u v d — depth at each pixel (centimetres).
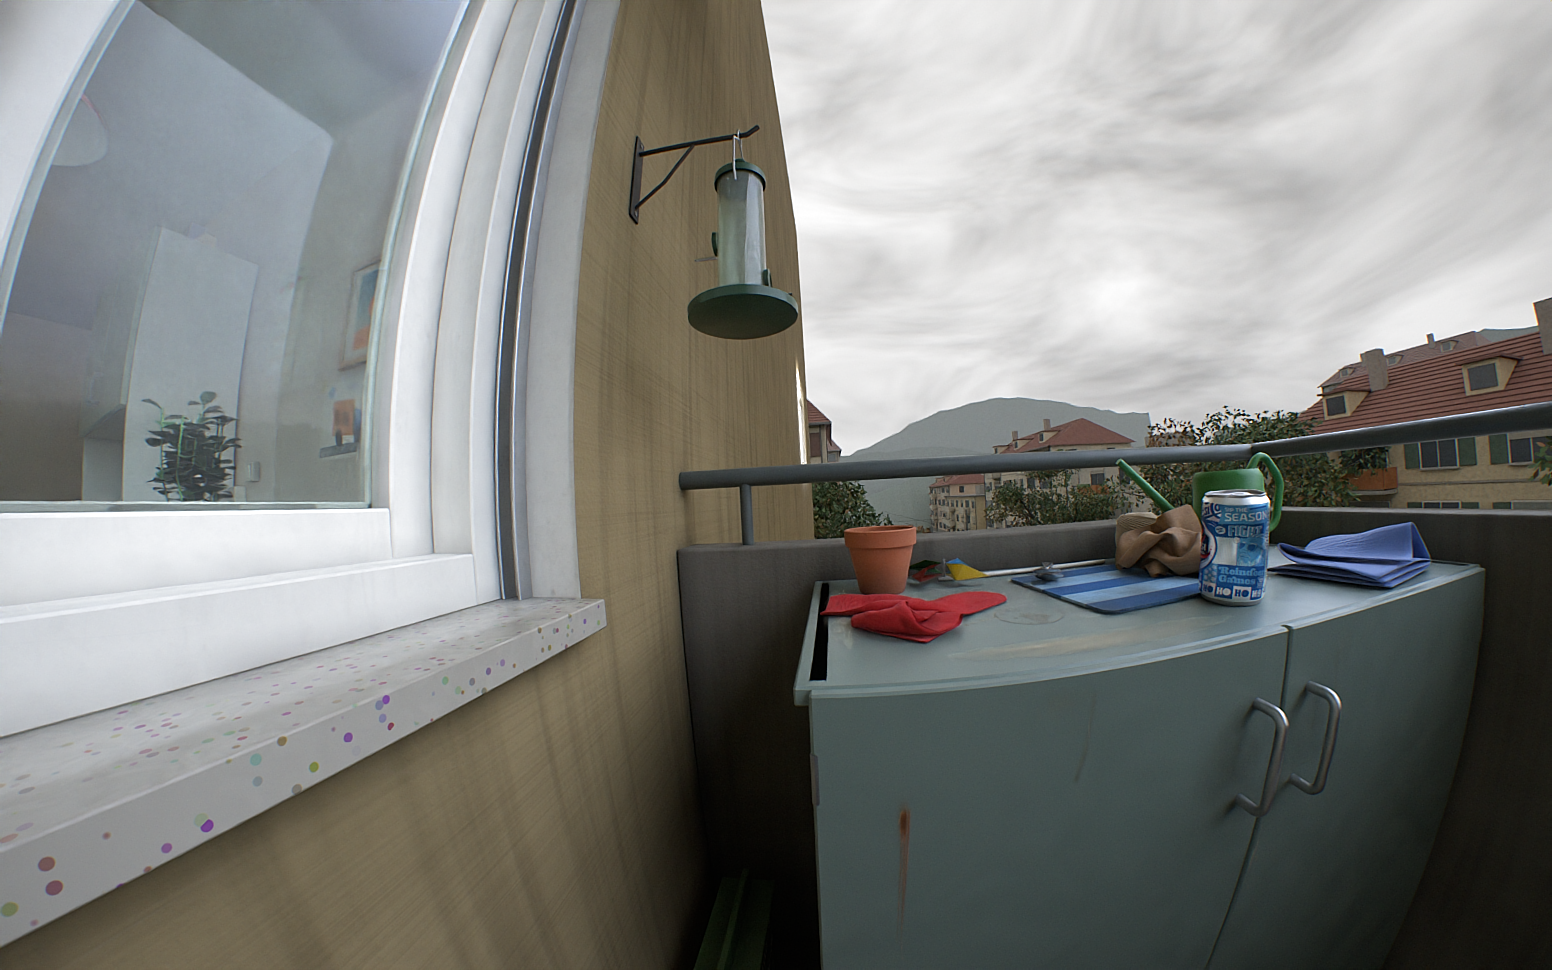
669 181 72.5
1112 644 29.8
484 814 24.7
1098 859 25.7
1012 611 43.2
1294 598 29.9
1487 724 18.8
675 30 70.4
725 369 117.1
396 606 28.6
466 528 38.7
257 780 9.7
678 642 70.5
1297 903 22.5
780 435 247.5
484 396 40.9
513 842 26.7
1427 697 21.5
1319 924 21.7
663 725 60.4
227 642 15.1
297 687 15.6
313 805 13.2
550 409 43.9
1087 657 28.3
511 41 40.9
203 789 7.6
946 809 27.2
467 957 18.6
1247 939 23.0
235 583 17.2
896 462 73.5
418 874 17.8
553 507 43.6
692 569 72.6
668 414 72.7
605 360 50.8
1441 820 21.0
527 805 29.4
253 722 11.5
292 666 18.0
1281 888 23.0
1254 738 24.5
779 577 71.2
